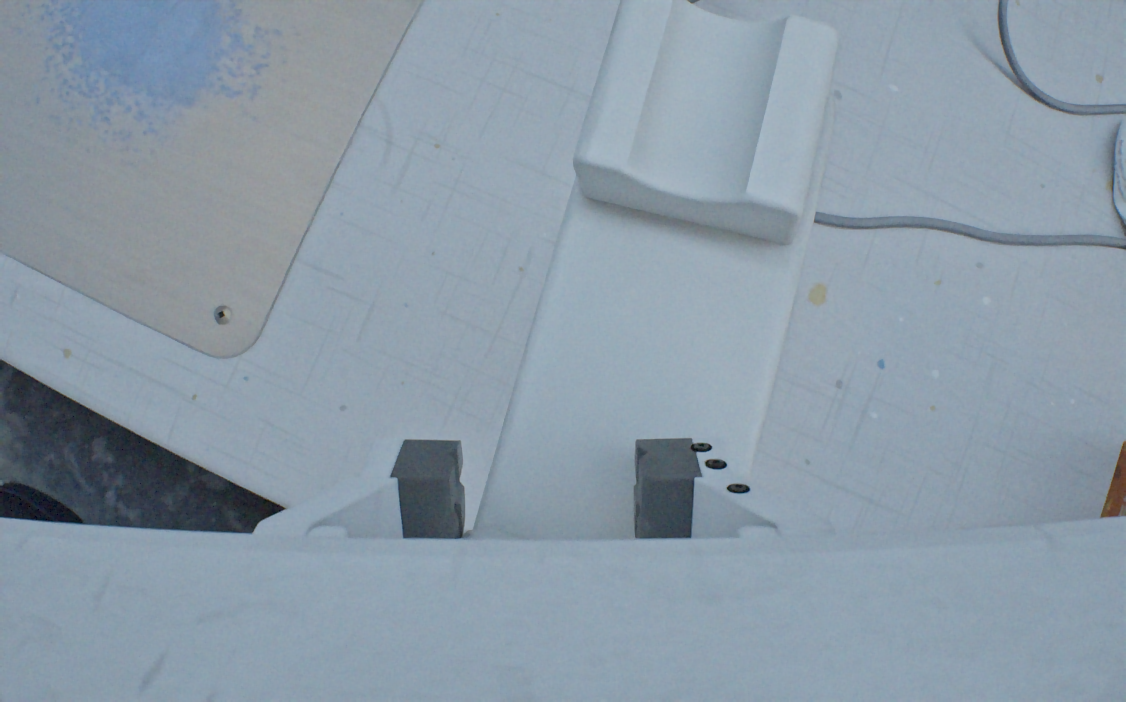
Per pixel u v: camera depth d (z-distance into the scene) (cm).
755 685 8.3
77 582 9.6
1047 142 38.9
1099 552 9.9
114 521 64.2
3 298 36.7
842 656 8.6
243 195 37.2
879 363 37.6
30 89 37.5
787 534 12.2
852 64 38.9
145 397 36.5
